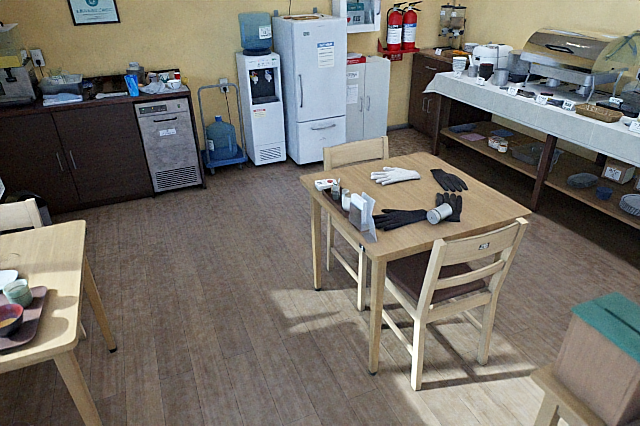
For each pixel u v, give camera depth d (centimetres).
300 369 204.2
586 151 351.1
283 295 250.5
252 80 383.4
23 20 320.5
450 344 215.4
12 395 195.5
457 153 429.6
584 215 320.3
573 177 307.0
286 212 334.8
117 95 318.9
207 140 389.6
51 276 153.5
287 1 387.3
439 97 398.6
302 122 384.0
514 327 224.3
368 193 203.2
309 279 262.7
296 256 283.8
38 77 340.0
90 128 316.1
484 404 185.8
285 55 373.7
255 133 393.4
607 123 262.7
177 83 330.0
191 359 211.0
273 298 248.4
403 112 489.8
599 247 284.5
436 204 192.4
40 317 135.4
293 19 361.0
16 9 316.1
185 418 183.4
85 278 192.6
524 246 287.5
